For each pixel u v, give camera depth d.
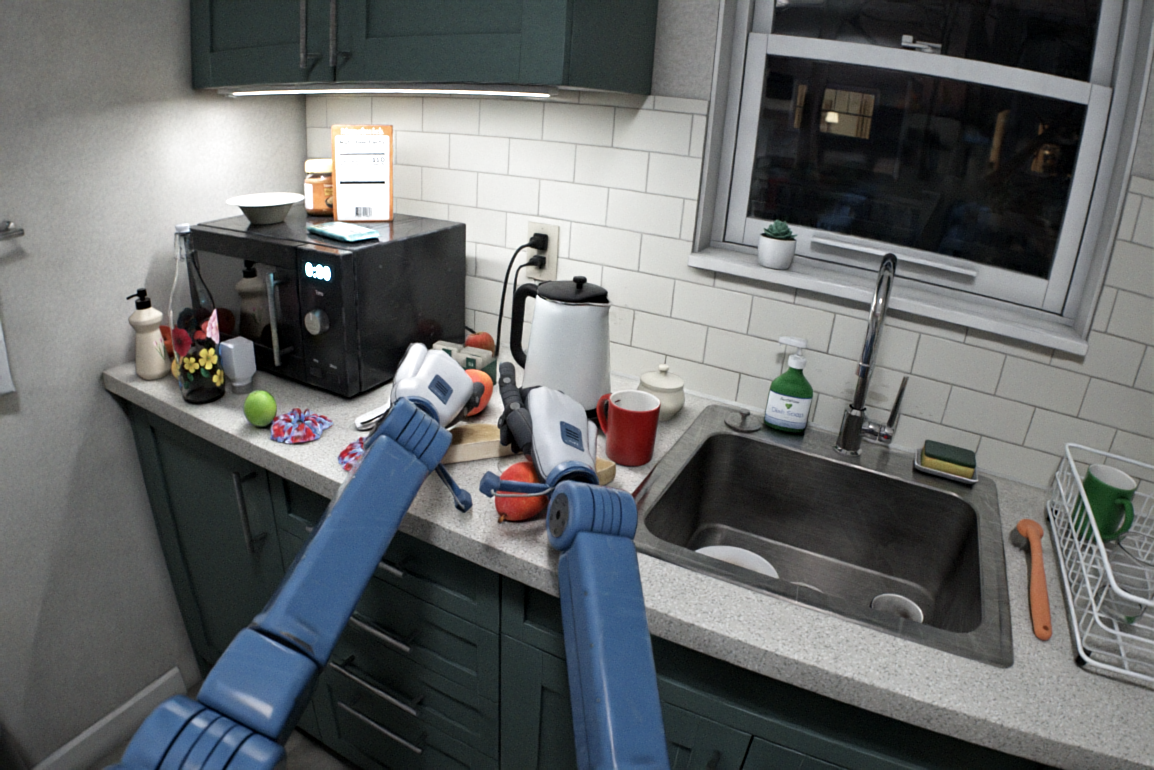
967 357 1.054
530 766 1.053
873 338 0.866
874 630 0.734
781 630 0.733
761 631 0.731
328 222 1.304
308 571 0.609
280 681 0.527
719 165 1.227
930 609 1.033
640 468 1.049
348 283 1.100
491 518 0.902
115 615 1.373
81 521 1.259
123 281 1.237
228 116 1.351
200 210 1.360
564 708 0.969
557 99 1.240
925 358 1.089
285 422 1.069
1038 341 0.969
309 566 0.613
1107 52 0.873
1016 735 0.595
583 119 1.231
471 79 0.953
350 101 1.466
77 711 1.303
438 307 1.340
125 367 1.264
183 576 1.455
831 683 0.681
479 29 0.926
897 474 1.071
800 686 0.701
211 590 1.417
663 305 1.289
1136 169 0.833
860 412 1.091
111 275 1.209
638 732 0.590
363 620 1.125
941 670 0.674
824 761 0.772
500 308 1.324
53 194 1.054
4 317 1.027
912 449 1.151
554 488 0.789
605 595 0.666
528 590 0.913
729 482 1.206
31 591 1.170
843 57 1.063
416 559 1.005
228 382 1.231
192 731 0.445
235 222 1.289
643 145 1.196
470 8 0.920
